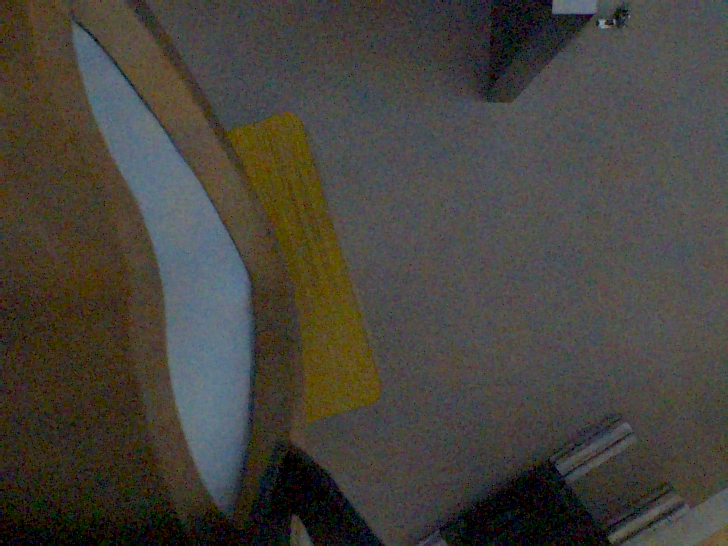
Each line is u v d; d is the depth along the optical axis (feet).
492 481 1.680
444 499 1.697
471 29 1.560
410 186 1.614
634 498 1.653
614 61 1.540
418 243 1.628
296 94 1.614
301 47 1.600
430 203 1.615
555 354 1.629
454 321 1.642
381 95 1.596
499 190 1.597
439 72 1.578
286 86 1.614
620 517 1.636
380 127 1.605
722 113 1.532
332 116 1.612
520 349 1.636
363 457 1.704
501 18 1.376
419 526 1.711
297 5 1.589
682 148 1.548
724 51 1.516
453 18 1.561
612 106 1.552
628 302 1.599
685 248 1.573
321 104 1.611
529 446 1.661
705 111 1.534
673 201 1.564
